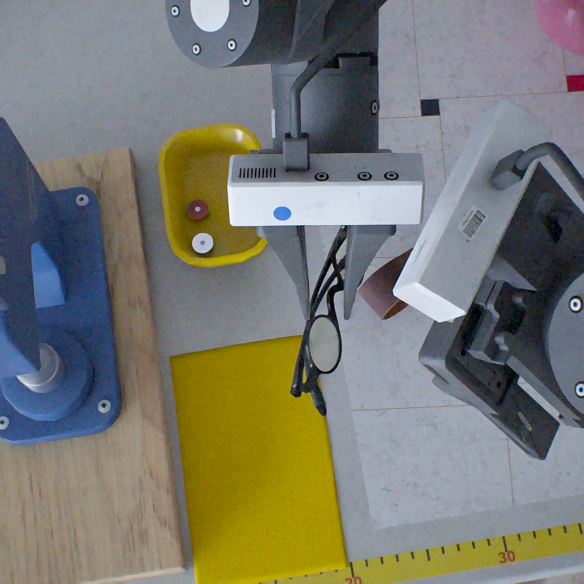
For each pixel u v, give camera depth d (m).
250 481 0.773
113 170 0.831
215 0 0.537
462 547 0.751
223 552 0.759
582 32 0.811
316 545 0.757
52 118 0.870
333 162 0.541
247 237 0.828
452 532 0.755
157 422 0.769
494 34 0.869
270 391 0.792
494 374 0.517
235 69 0.874
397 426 0.778
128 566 0.740
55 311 0.786
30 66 0.885
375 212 0.540
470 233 0.460
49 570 0.742
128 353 0.786
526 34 0.868
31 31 0.895
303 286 0.662
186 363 0.802
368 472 0.770
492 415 0.529
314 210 0.540
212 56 0.545
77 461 0.764
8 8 0.903
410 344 0.796
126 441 0.766
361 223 0.544
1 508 0.757
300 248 0.629
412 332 0.799
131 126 0.863
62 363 0.748
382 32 0.875
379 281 0.779
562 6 0.790
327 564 0.752
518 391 0.539
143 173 0.850
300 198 0.535
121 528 0.748
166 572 0.745
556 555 0.746
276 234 0.590
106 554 0.743
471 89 0.856
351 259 0.640
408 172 0.534
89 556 0.744
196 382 0.797
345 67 0.593
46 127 0.867
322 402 0.668
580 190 0.412
